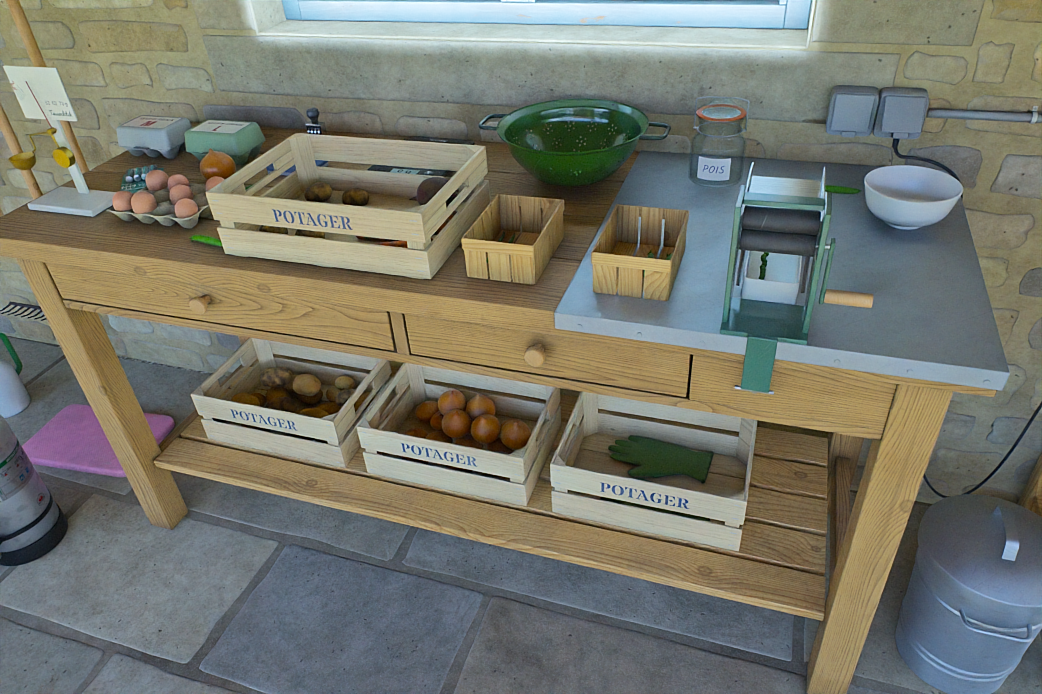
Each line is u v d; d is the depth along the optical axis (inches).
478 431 70.04
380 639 67.47
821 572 60.23
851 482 72.48
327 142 58.24
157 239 56.15
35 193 87.06
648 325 43.39
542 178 56.88
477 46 63.82
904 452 44.73
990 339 40.35
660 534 63.70
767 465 69.60
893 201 48.34
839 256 48.19
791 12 58.85
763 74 57.88
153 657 67.46
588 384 49.79
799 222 38.86
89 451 88.41
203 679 65.45
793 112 58.74
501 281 48.31
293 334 56.11
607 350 47.63
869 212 52.73
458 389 76.95
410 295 48.02
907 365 39.62
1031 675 61.28
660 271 44.15
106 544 78.32
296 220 49.48
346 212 47.78
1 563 76.15
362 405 74.11
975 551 54.17
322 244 49.95
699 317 43.65
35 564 76.78
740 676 62.67
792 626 66.11
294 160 58.87
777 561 61.12
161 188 60.62
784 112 58.95
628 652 65.01
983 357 39.17
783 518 64.53
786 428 76.26
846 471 69.58
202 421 75.69
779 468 69.21
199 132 65.93
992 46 52.21
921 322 41.96
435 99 67.86
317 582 72.86
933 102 55.33
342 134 71.87
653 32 61.42
